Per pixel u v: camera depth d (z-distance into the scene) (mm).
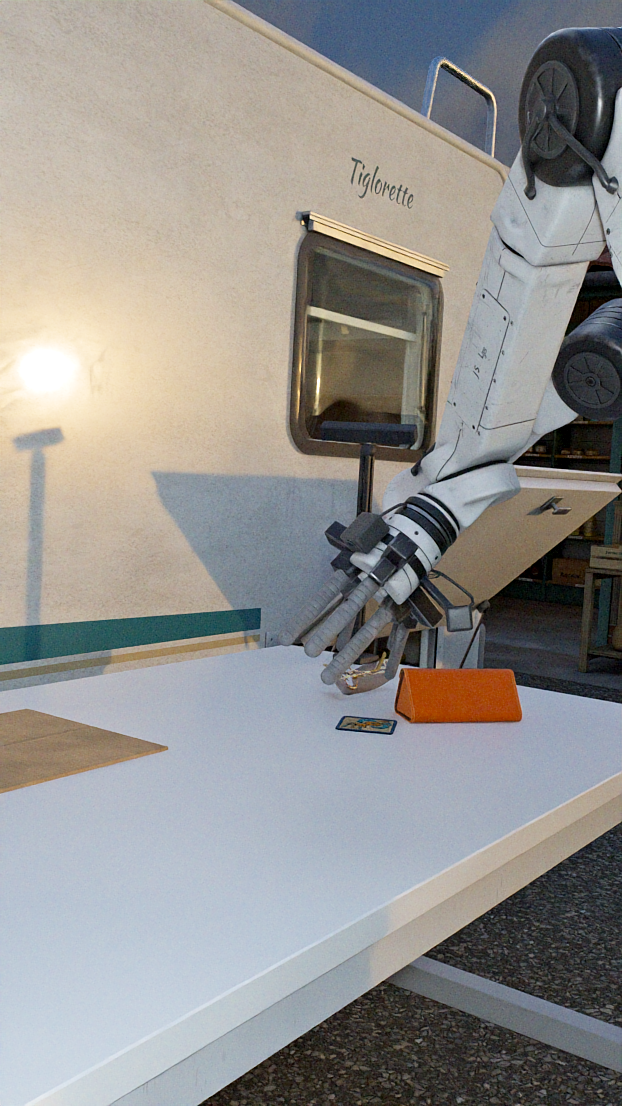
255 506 2308
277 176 2267
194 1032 648
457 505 1024
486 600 2871
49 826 954
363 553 1009
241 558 2286
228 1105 1757
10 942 723
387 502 1449
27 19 1725
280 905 809
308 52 2301
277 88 2241
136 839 933
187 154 2045
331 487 2533
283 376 2346
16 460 1785
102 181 1881
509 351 905
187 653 2174
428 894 879
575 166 738
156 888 828
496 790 1140
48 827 951
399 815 1038
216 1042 683
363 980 826
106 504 1957
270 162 2245
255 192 2215
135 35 1912
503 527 2370
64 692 1499
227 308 2177
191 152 2053
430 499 1027
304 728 1366
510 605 9020
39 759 1147
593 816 1209
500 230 862
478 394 961
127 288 1951
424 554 1008
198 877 855
